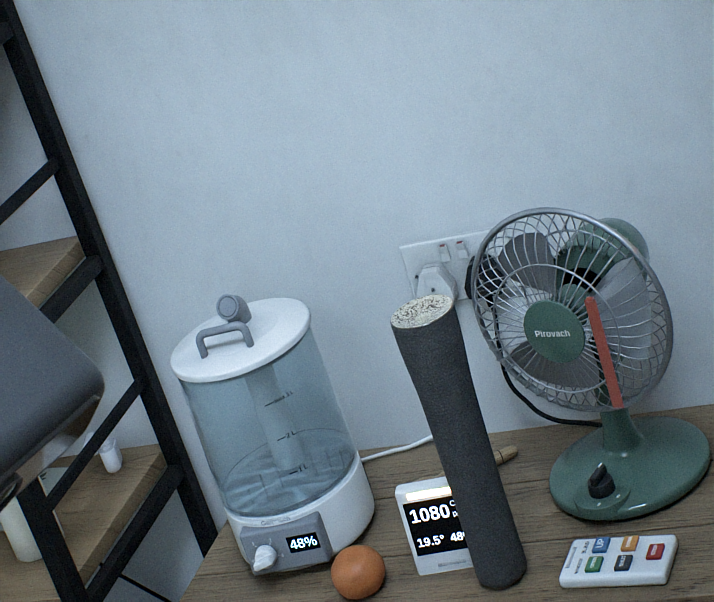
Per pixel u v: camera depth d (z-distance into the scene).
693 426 1.953
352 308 2.159
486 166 2.006
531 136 1.970
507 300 2.082
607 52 1.894
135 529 2.175
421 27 1.950
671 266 1.992
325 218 2.109
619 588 1.754
